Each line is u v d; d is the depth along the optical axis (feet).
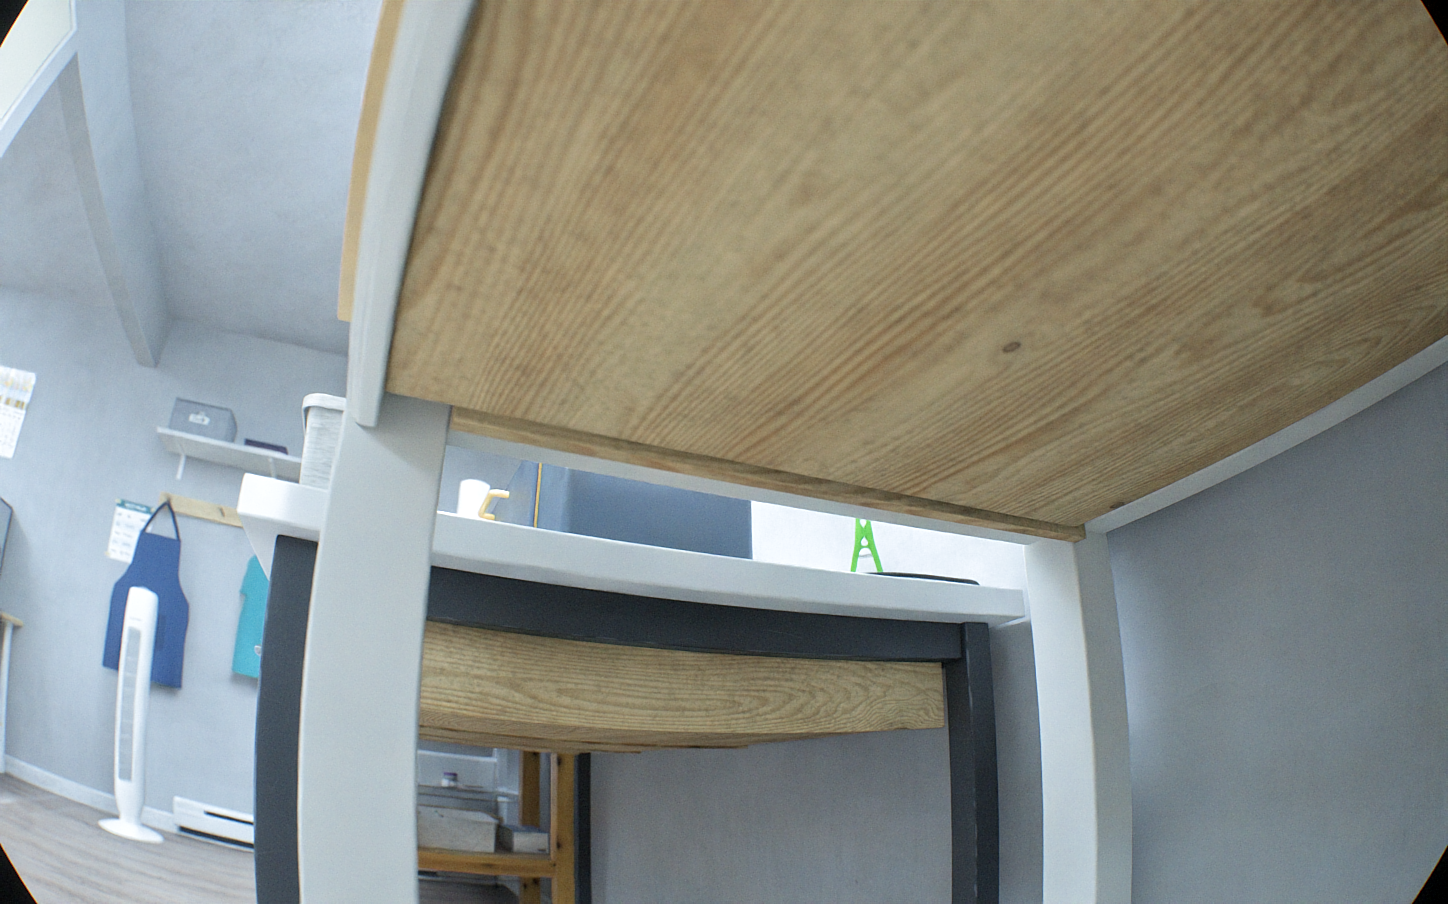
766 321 1.030
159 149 6.330
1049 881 1.724
